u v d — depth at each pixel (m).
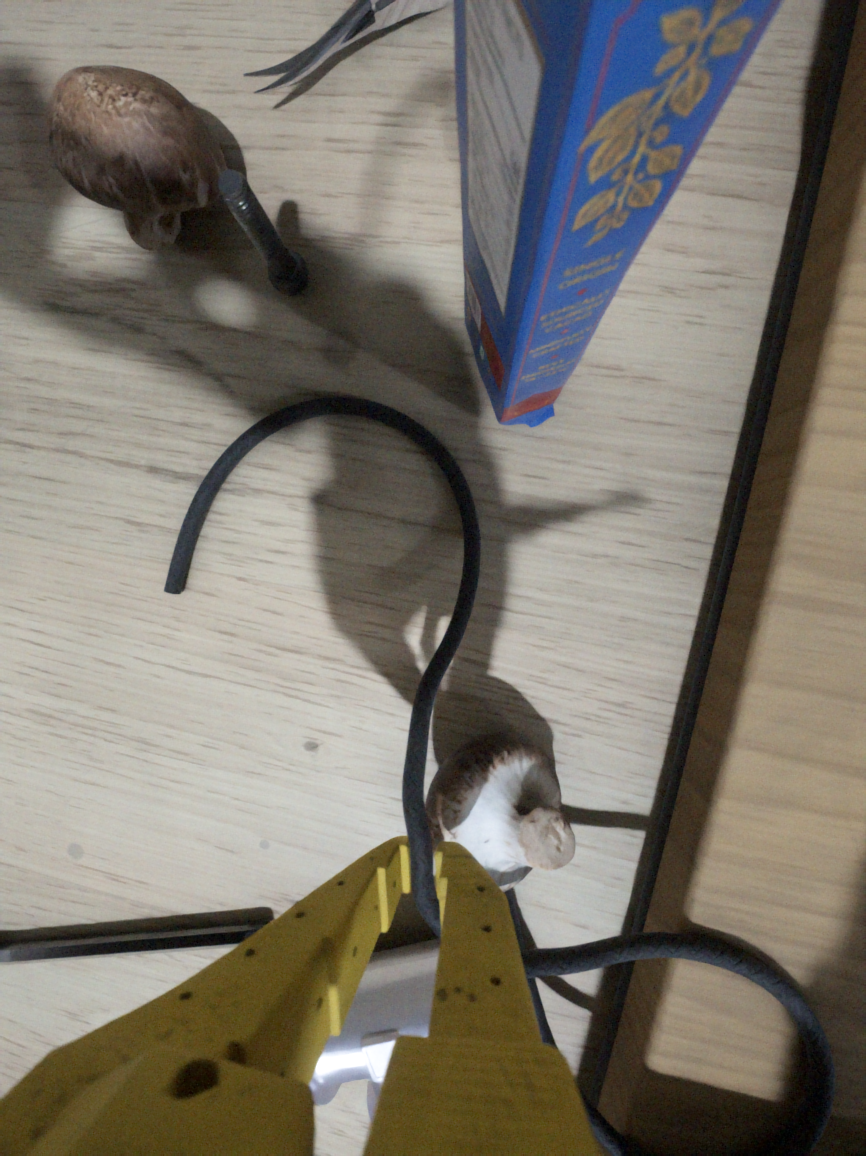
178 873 0.155
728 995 0.112
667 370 0.125
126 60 0.135
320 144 0.131
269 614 0.144
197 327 0.139
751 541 0.114
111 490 0.147
